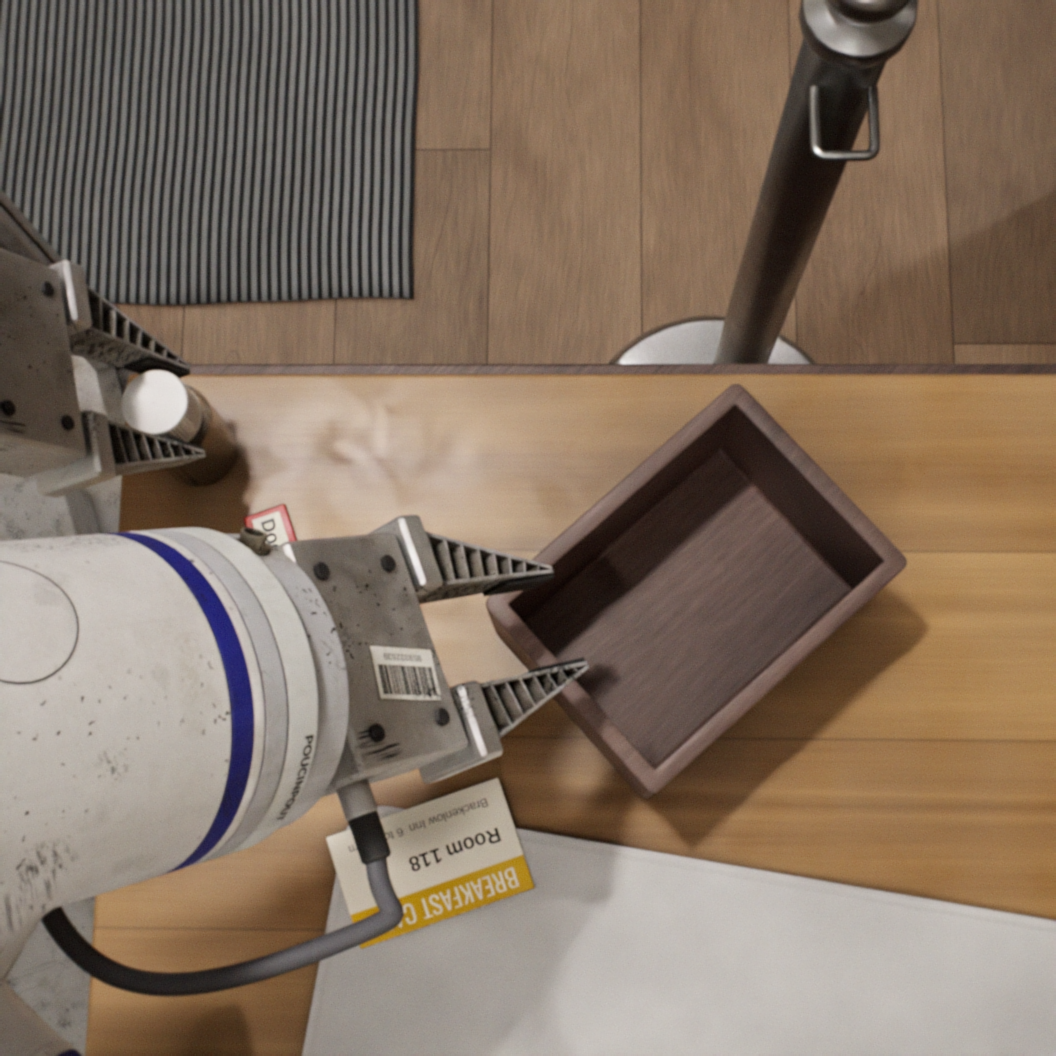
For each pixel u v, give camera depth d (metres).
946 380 0.769
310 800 0.464
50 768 0.370
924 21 1.870
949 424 0.764
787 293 1.224
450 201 1.844
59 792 0.373
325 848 0.733
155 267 1.831
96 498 1.630
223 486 0.770
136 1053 0.717
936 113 1.846
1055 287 1.799
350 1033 0.713
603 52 1.876
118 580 0.409
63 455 0.604
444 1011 0.714
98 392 1.653
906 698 0.739
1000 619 0.745
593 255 1.824
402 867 0.726
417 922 0.720
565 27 1.884
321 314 1.821
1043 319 1.792
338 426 0.774
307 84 1.874
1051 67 1.853
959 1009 0.707
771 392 0.770
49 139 1.871
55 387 0.604
